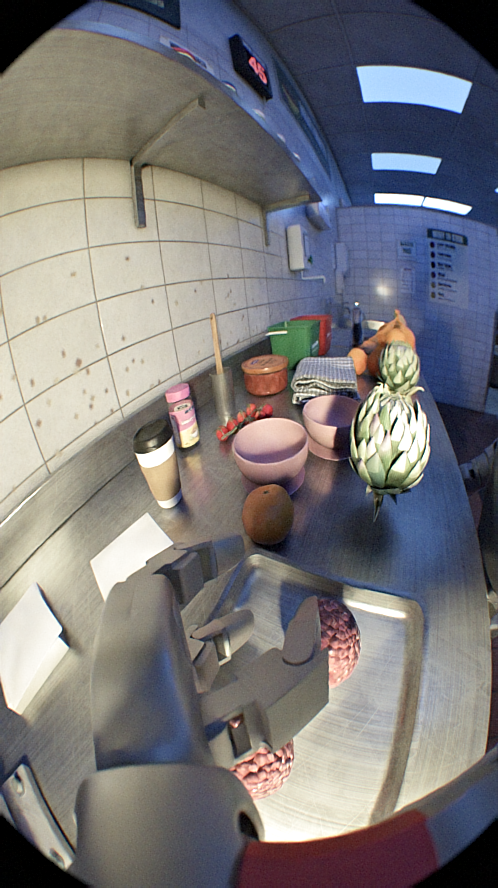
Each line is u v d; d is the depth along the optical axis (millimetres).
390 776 65
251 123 295
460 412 2173
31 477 289
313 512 304
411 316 2288
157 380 539
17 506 253
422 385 590
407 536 238
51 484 314
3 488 236
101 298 369
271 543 261
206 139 328
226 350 768
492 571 181
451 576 177
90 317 358
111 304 393
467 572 170
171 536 304
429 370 2399
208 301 653
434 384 2419
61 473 332
